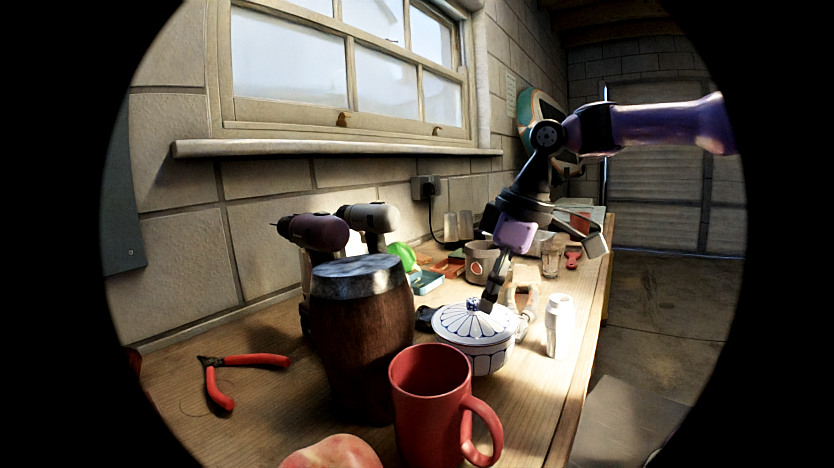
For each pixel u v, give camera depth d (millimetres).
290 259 683
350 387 307
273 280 649
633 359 1549
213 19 555
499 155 1741
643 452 332
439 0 1301
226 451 264
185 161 488
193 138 495
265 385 378
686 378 1293
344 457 196
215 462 245
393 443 286
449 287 686
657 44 2920
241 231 585
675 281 2485
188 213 499
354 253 848
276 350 464
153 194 447
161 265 463
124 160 390
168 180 466
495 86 1638
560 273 724
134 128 408
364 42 967
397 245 767
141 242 423
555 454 255
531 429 289
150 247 447
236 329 533
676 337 1670
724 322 1674
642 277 2669
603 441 373
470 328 361
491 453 266
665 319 1899
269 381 387
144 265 428
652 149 3218
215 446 268
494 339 344
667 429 357
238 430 297
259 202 614
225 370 408
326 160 749
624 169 3454
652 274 2711
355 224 564
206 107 508
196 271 515
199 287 520
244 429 299
